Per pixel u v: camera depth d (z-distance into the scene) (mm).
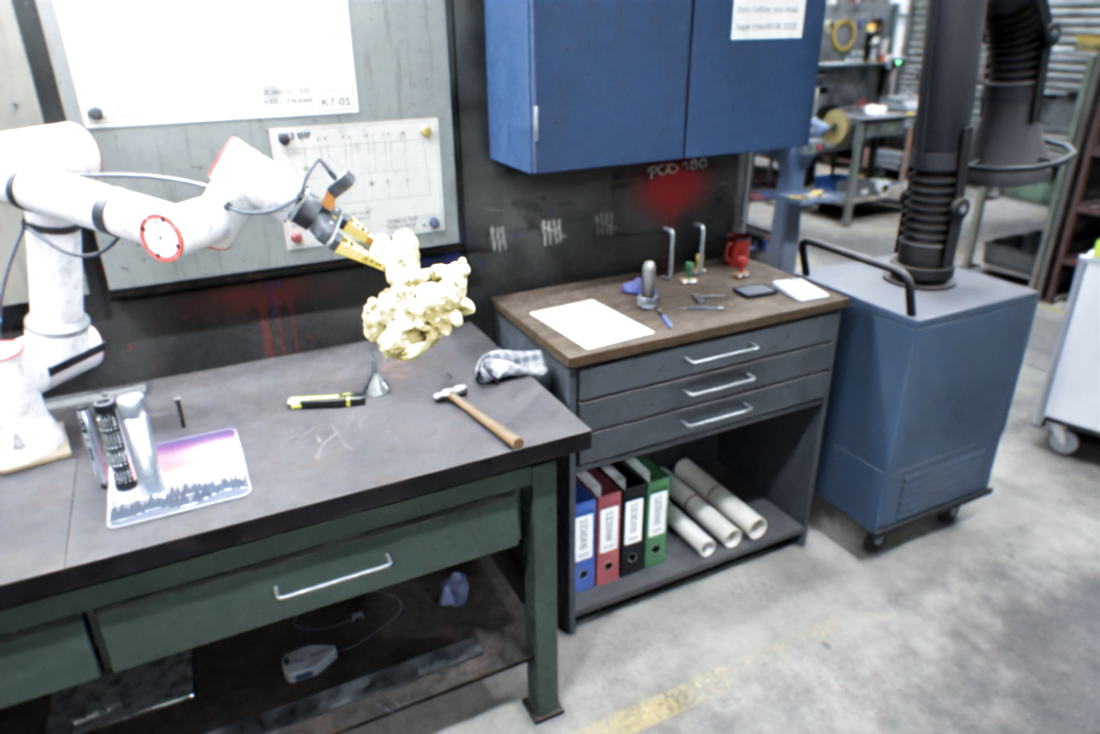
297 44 1798
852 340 2396
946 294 2362
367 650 1929
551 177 2253
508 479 1665
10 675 1325
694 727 1965
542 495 1718
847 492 2540
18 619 1300
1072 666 2138
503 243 2260
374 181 1994
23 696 1349
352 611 2055
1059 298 4859
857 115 6329
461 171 2128
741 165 2551
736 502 2591
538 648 1892
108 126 1689
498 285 2303
